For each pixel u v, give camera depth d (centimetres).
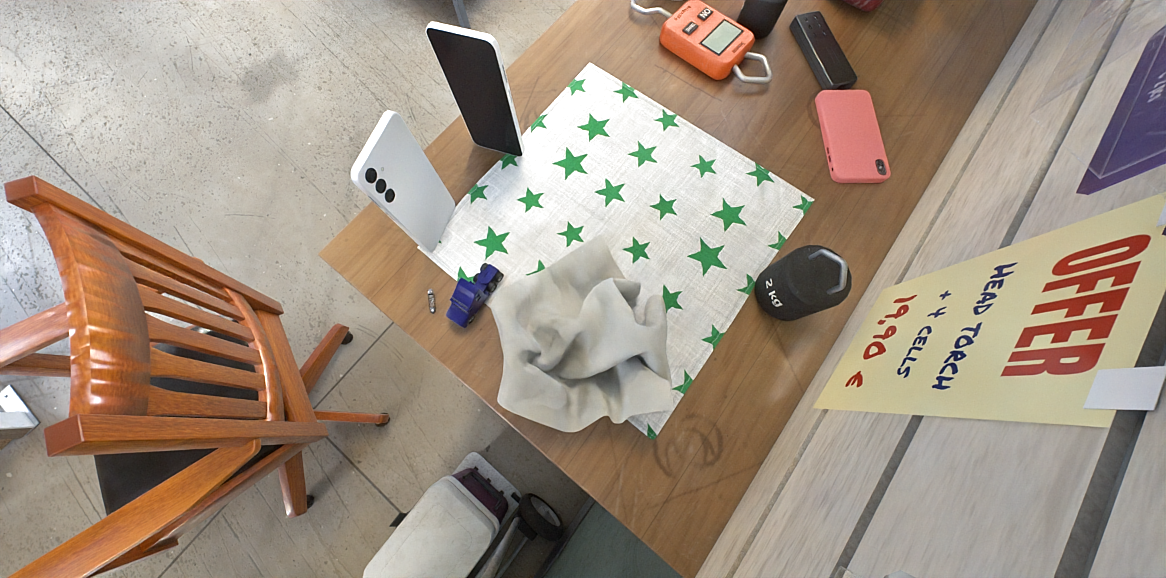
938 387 25.3
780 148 48.9
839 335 41.8
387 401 128.5
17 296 142.0
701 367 41.2
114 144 160.6
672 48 52.7
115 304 50.2
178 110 164.9
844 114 49.0
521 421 40.1
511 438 124.4
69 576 61.6
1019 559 16.0
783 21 54.9
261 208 150.4
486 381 41.4
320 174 154.3
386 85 166.5
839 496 26.8
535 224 46.4
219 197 152.3
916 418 25.8
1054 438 17.7
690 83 52.1
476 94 40.6
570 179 48.1
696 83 52.1
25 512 121.1
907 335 31.6
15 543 118.7
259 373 76.0
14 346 72.7
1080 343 19.3
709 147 49.0
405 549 90.0
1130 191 22.5
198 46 175.1
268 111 163.8
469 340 42.7
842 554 23.7
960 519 19.0
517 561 114.5
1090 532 15.1
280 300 139.5
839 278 34.2
